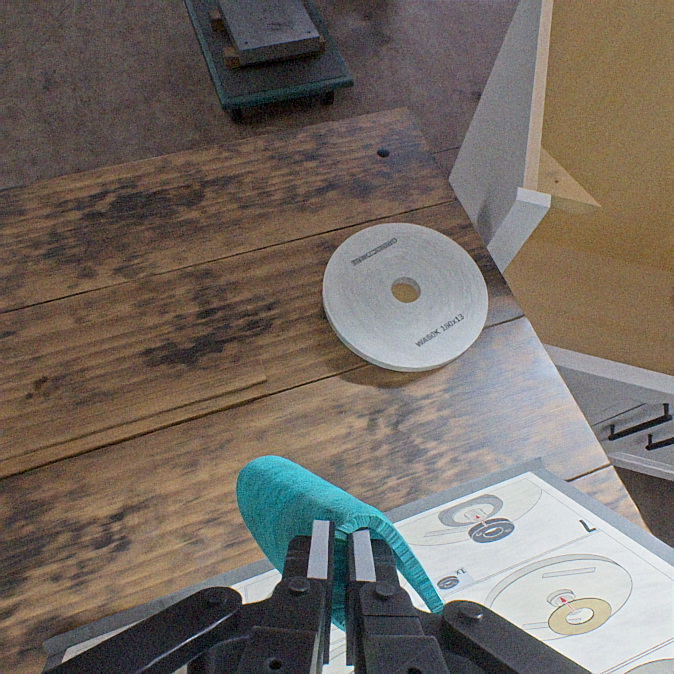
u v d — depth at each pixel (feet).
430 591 0.490
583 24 2.875
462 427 1.533
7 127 5.510
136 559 1.319
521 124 2.010
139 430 1.451
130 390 1.522
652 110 3.227
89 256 1.725
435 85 6.246
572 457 1.512
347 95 6.069
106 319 1.623
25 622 1.242
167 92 5.905
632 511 1.451
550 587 1.016
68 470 1.408
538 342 1.681
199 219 1.823
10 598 1.263
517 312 1.728
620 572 1.010
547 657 0.294
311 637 0.279
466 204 2.900
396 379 1.591
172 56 6.191
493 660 0.294
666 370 4.101
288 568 0.416
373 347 1.546
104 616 1.258
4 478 1.390
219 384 1.504
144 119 5.689
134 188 1.868
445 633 0.327
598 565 1.042
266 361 1.591
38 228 1.763
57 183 1.857
